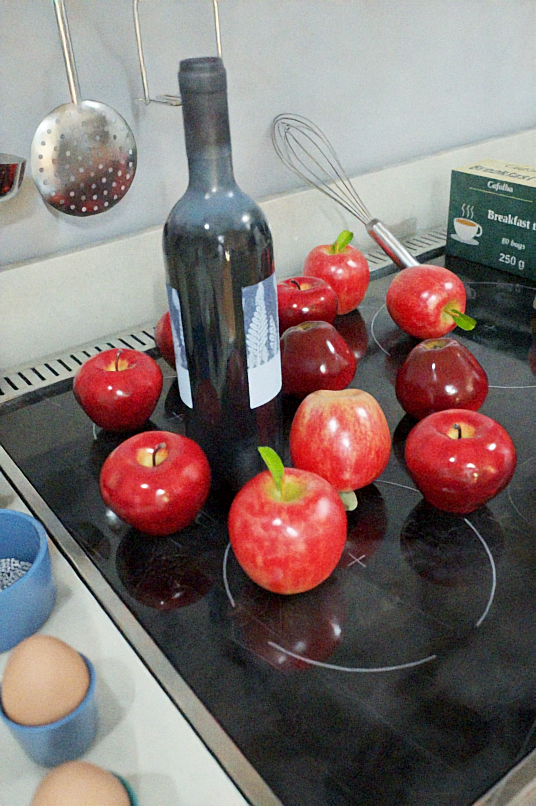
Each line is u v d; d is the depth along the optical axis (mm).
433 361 602
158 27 728
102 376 611
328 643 444
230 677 426
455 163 1032
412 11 907
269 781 372
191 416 545
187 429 562
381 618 458
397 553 506
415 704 405
